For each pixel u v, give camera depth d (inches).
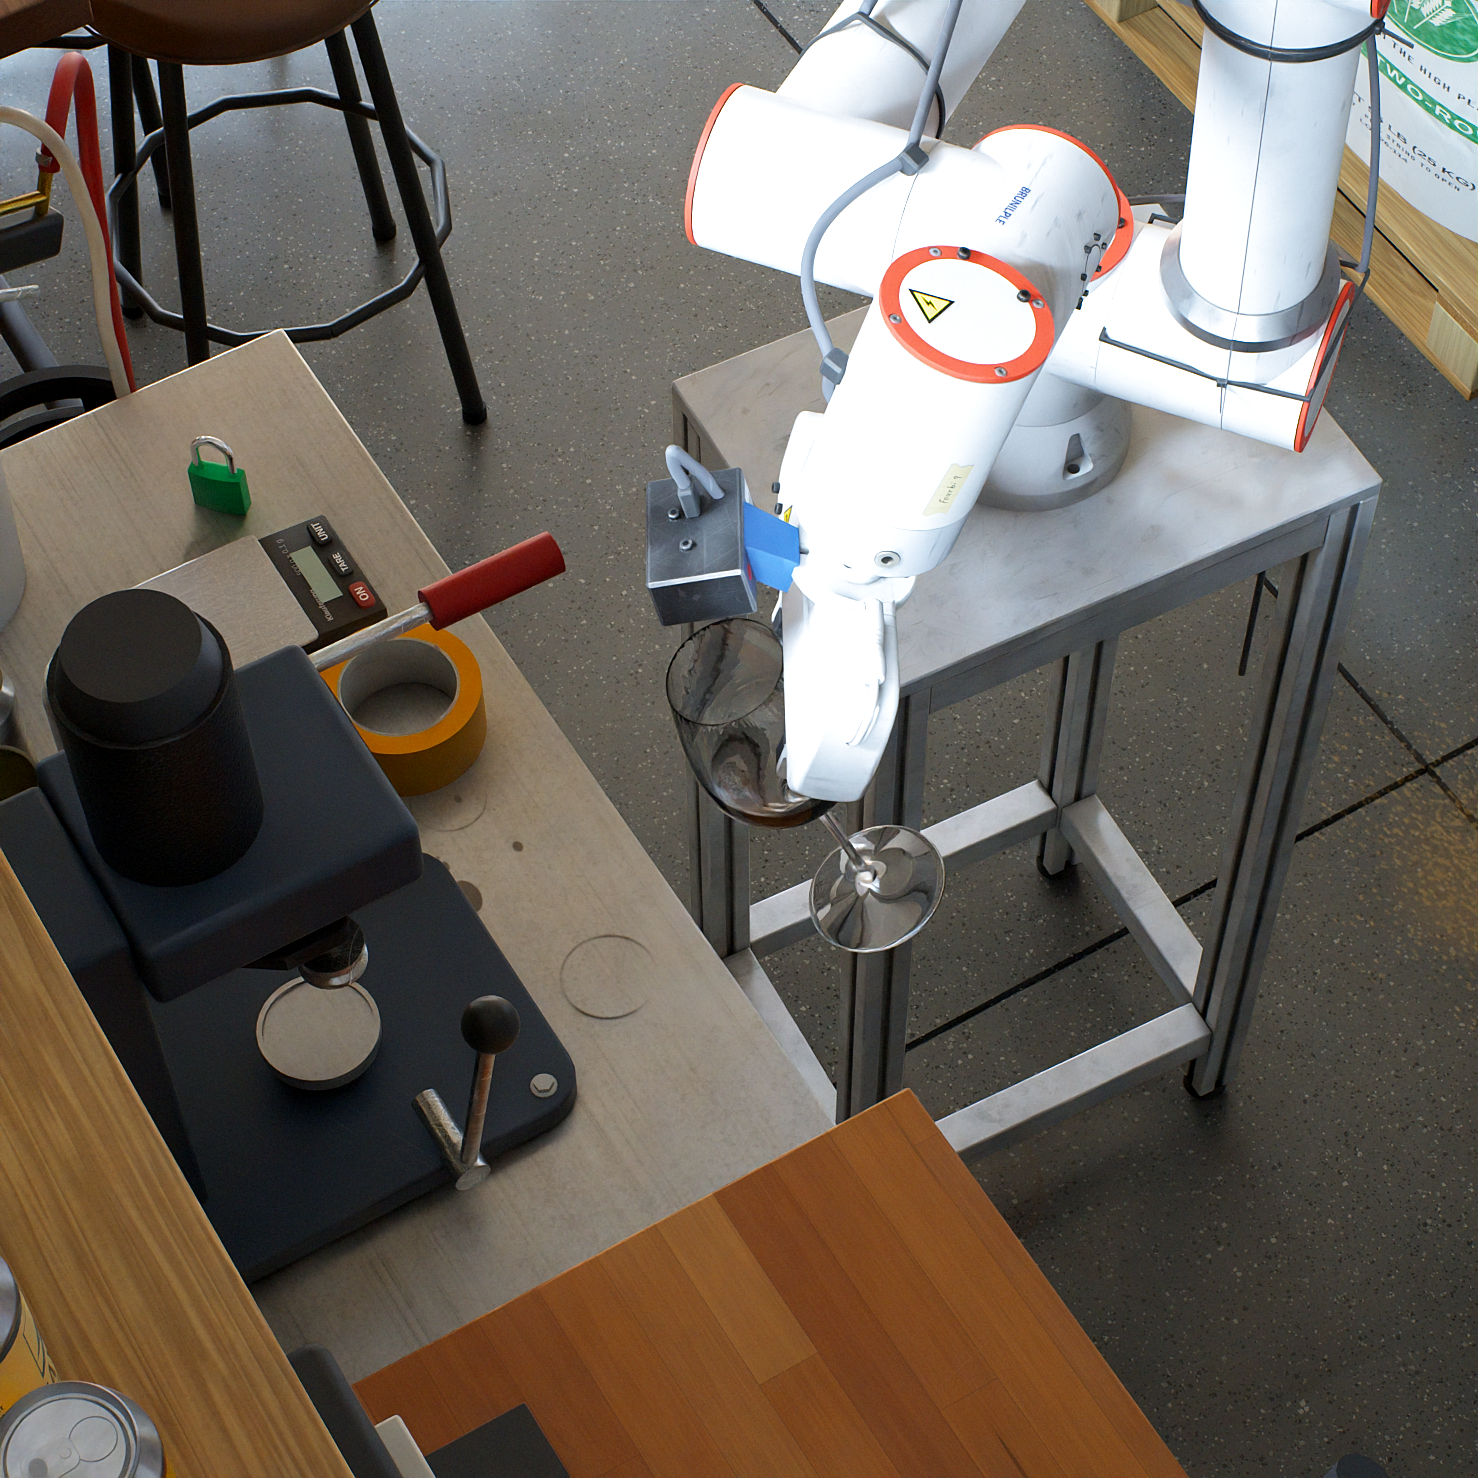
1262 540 88.67
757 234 59.47
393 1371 74.09
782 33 149.93
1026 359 55.21
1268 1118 117.48
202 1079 79.24
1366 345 138.62
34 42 99.38
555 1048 79.70
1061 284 57.70
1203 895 122.92
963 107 146.87
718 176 59.18
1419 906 122.58
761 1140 79.20
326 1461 52.11
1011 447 87.32
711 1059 80.49
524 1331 74.64
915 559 58.48
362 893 69.65
